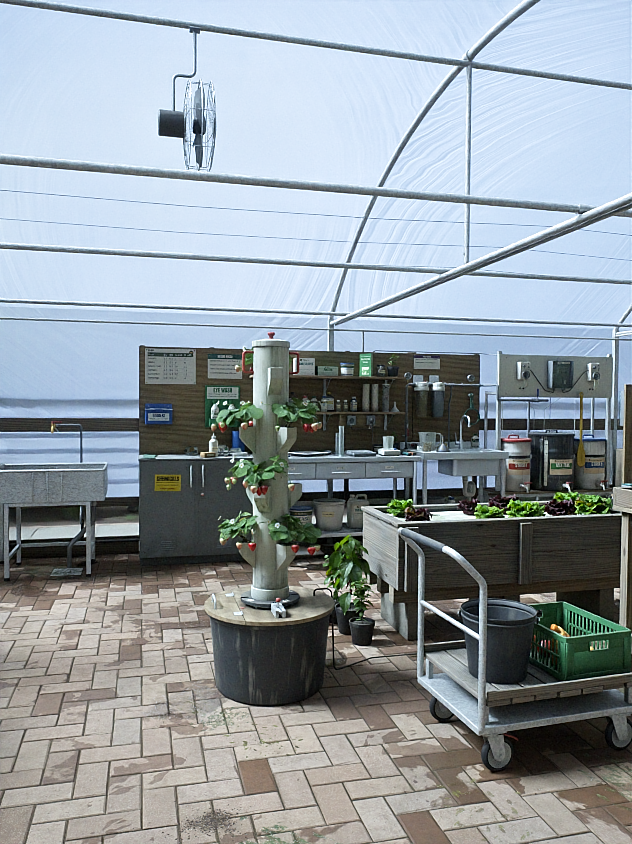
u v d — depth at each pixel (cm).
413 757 251.4
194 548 548.0
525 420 674.2
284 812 217.0
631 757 252.4
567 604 292.3
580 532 390.1
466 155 362.2
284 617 292.2
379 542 391.8
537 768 244.1
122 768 242.5
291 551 304.7
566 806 221.8
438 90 394.7
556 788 231.6
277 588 308.2
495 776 238.8
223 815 214.9
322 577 512.0
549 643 273.0
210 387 591.2
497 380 628.8
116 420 579.8
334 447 621.5
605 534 394.2
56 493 500.8
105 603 442.3
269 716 283.5
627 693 256.2
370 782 234.5
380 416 608.9
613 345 700.0
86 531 507.6
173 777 236.9
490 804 222.1
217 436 595.3
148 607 433.9
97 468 558.7
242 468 297.2
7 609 427.8
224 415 303.7
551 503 405.1
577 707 252.4
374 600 453.0
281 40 336.5
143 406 579.3
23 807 218.9
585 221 267.3
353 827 209.4
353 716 283.9
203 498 548.4
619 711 252.4
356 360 623.8
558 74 373.0
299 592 331.4
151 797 224.7
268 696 291.9
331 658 348.4
